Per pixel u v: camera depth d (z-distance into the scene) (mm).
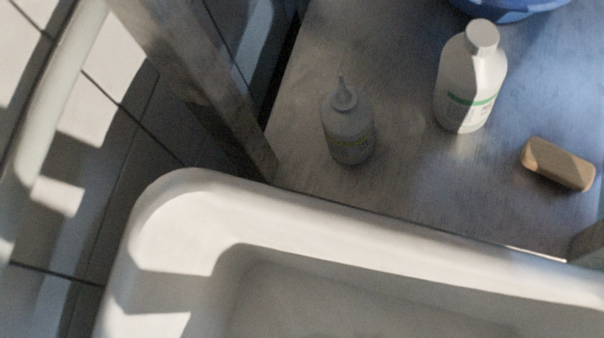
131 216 389
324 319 594
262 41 749
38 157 294
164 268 416
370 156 633
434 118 634
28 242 364
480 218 592
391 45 671
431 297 497
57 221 396
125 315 370
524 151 573
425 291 471
